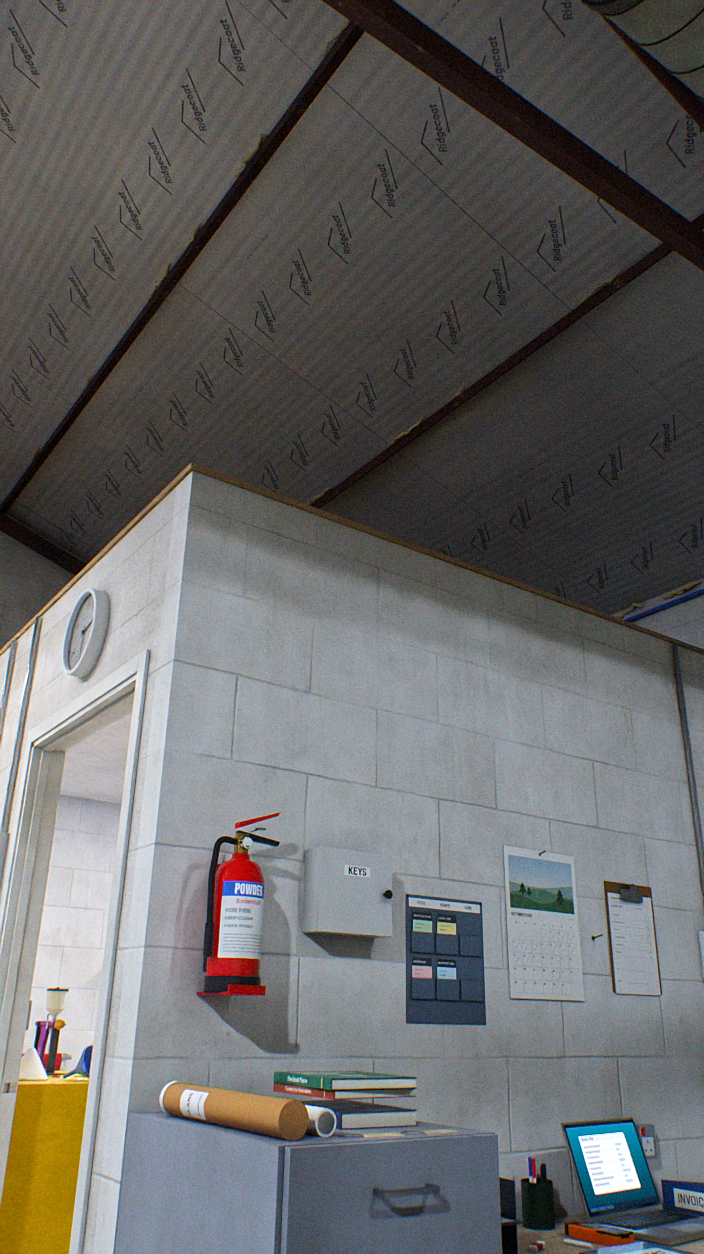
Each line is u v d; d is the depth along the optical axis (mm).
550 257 3594
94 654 2798
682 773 3388
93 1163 1995
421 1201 1566
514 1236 1996
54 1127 2946
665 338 3746
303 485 5097
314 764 2465
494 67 3087
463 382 4210
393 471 4814
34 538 6151
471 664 2929
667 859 3186
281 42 3206
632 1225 2274
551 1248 2103
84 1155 2014
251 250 3935
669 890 3141
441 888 2581
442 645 2881
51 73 3524
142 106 3535
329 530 2758
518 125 2204
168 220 3923
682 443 4159
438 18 3011
